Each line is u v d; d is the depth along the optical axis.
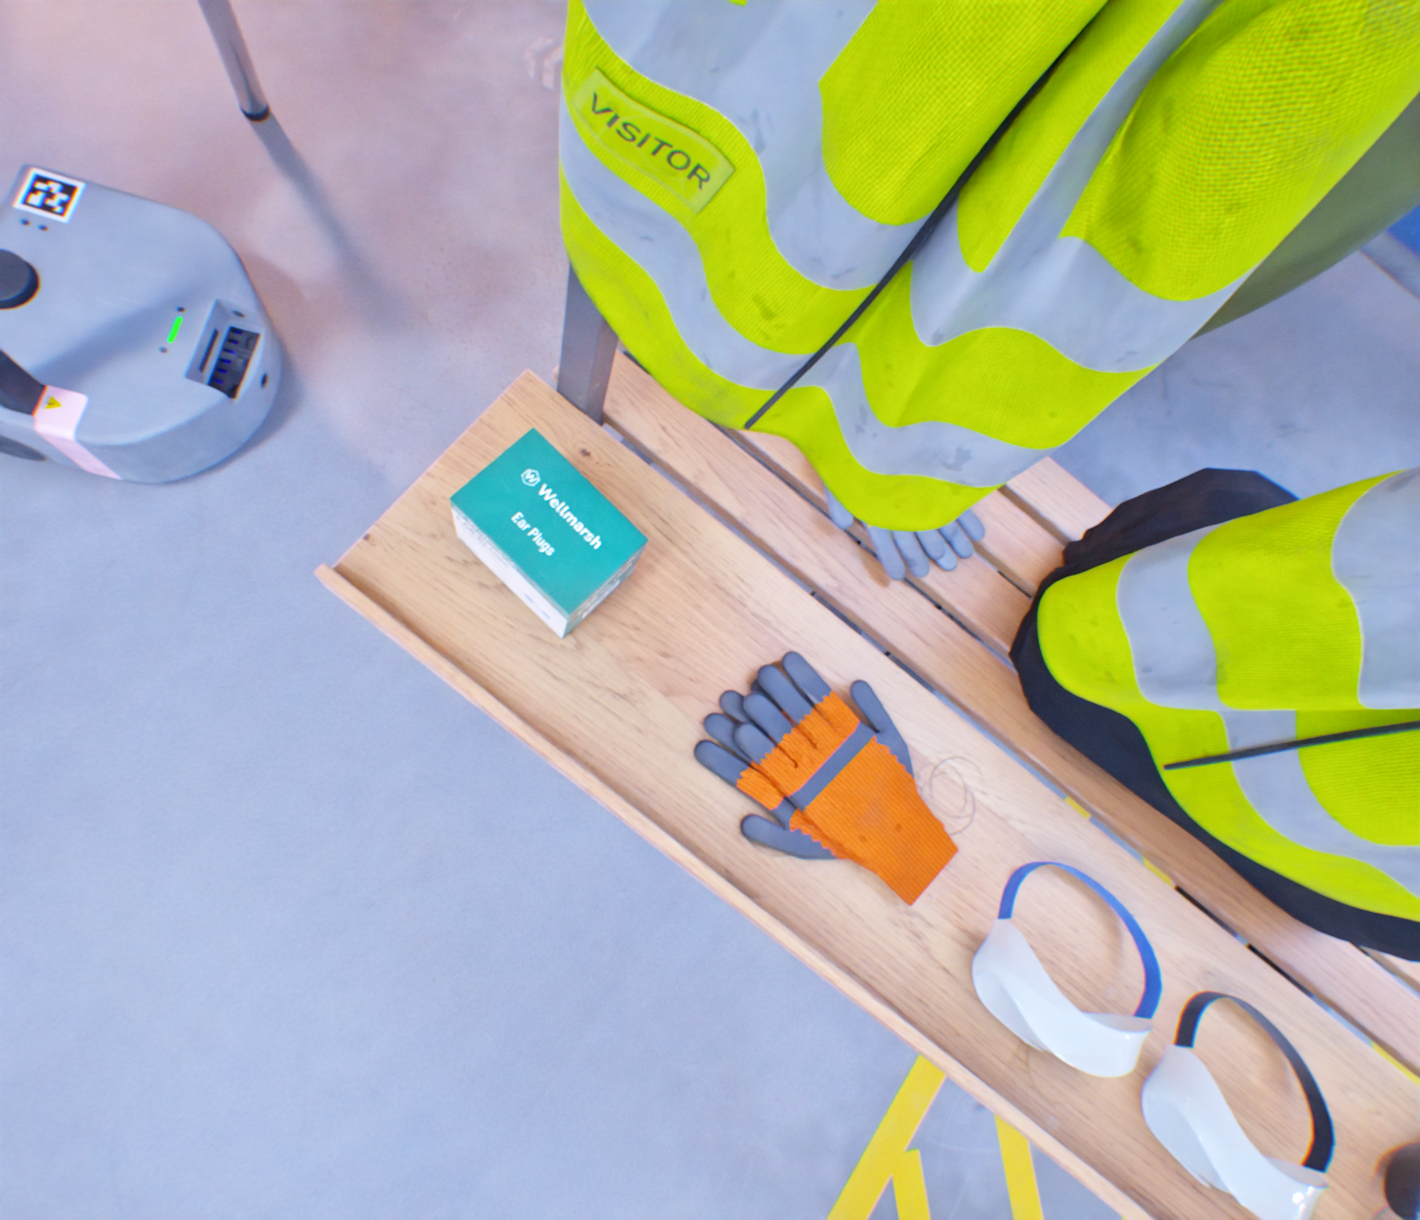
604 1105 1.134
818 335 0.379
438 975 1.125
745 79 0.307
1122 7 0.218
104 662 1.122
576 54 0.323
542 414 0.796
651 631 0.773
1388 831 0.381
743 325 0.383
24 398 0.996
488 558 0.723
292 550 1.203
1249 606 0.376
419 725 1.188
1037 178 0.254
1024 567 0.940
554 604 0.666
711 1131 1.155
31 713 1.092
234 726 1.138
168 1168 1.020
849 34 0.269
